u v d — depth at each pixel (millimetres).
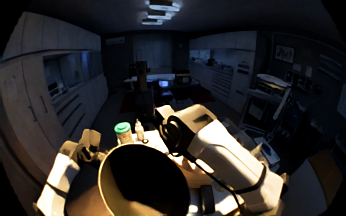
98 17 1491
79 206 573
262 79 410
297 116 1128
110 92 3742
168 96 3464
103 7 1136
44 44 432
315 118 901
